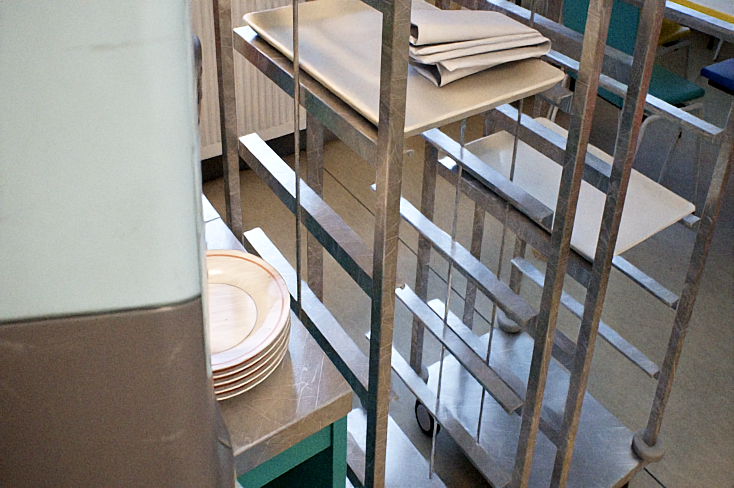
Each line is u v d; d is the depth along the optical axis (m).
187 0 0.201
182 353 0.227
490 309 2.400
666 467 1.910
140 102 0.195
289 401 0.792
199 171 0.241
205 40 2.655
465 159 1.244
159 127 0.199
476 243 1.839
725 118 3.704
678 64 4.293
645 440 1.724
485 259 2.625
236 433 0.754
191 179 0.216
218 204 2.845
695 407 2.087
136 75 0.192
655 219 1.453
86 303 0.211
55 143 0.193
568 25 2.684
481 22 1.039
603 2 0.961
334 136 3.321
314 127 1.380
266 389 0.805
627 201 1.505
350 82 1.024
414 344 1.836
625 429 1.791
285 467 0.813
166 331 0.221
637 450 1.719
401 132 0.818
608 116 3.661
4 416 0.218
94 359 0.218
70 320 0.212
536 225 1.421
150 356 0.222
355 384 1.080
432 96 0.997
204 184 2.962
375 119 0.884
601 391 2.121
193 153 0.215
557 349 1.418
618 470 1.690
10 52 0.182
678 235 2.808
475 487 1.834
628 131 1.133
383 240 0.870
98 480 0.234
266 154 1.228
